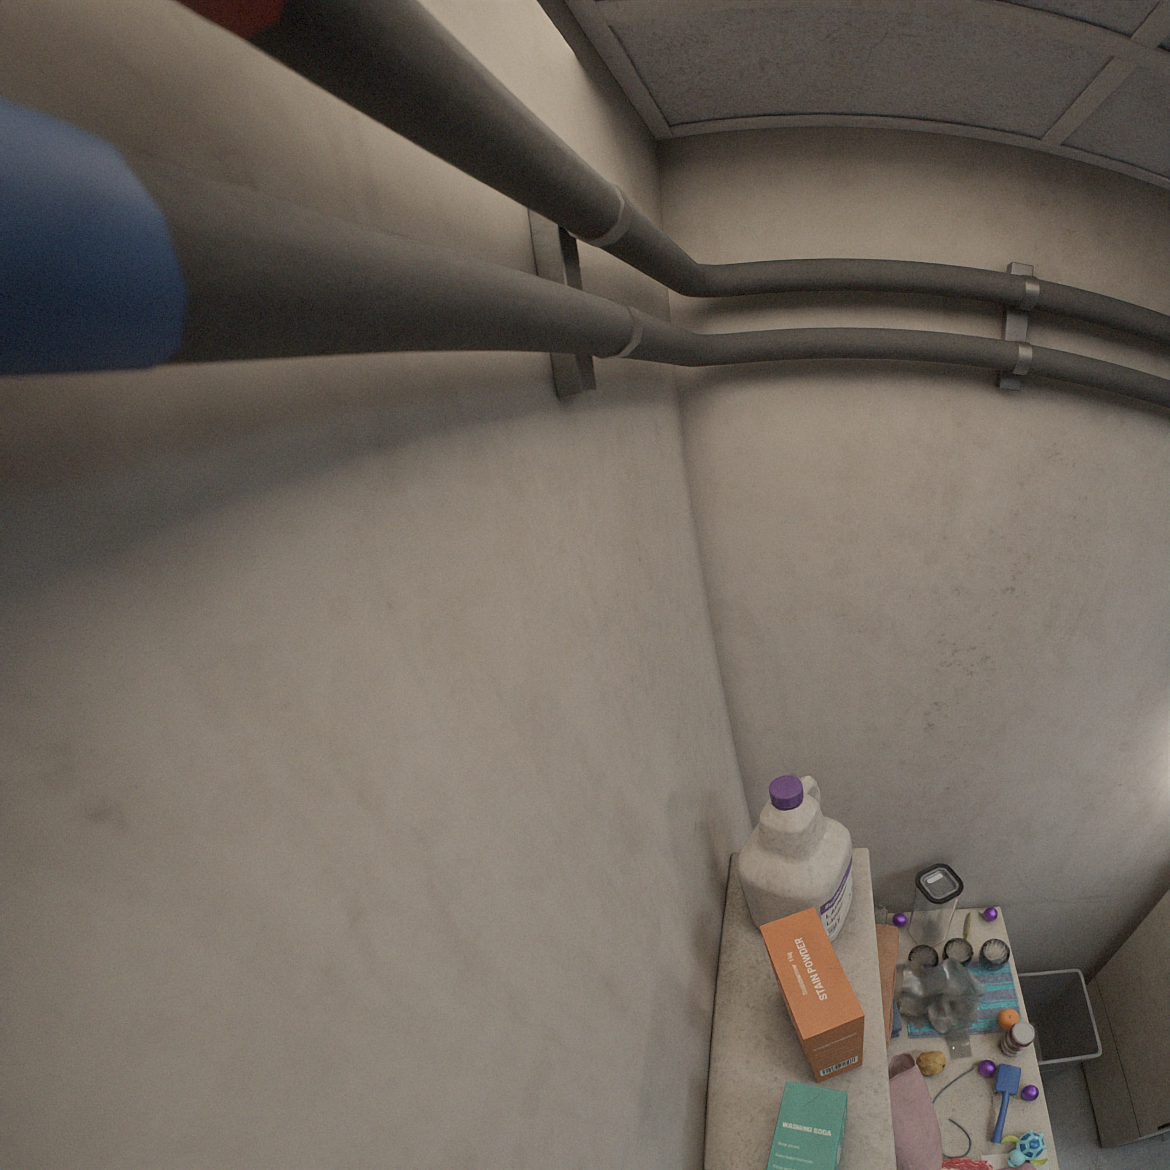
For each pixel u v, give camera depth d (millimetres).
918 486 615
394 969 156
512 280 103
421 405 130
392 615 151
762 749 977
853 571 714
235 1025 76
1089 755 1038
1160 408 499
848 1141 578
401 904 165
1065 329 429
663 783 545
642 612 465
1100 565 707
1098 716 955
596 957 360
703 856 711
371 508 123
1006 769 1059
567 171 98
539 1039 264
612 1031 371
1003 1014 1203
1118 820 1219
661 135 214
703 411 508
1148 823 1238
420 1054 162
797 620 772
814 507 632
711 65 138
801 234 337
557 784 314
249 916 87
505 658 245
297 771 110
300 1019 102
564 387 235
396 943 159
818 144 248
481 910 224
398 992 156
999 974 1330
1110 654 841
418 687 175
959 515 650
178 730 62
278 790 101
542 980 279
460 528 185
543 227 143
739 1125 586
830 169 273
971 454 578
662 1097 459
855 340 414
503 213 118
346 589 122
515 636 253
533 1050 255
